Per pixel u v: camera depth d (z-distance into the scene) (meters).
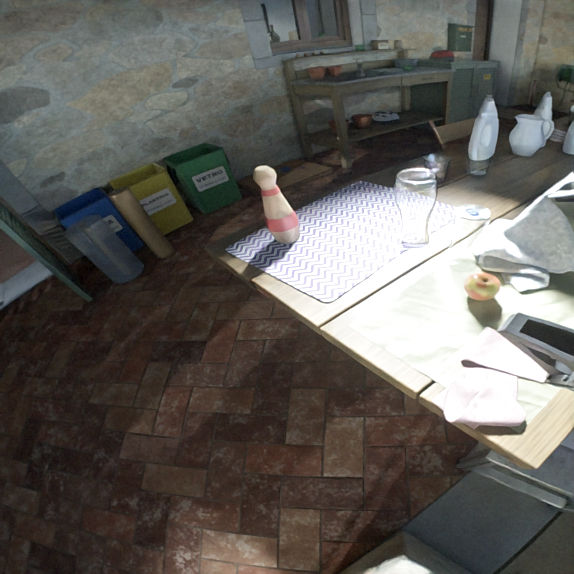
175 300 1.631
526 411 0.460
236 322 1.514
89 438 1.123
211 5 1.188
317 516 0.961
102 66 1.143
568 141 1.024
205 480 1.038
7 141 1.092
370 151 2.766
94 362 1.383
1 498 0.883
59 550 0.778
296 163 2.562
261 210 2.150
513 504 0.960
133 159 1.761
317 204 0.831
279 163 2.631
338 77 1.958
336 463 1.089
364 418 1.202
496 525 0.916
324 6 1.851
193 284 1.699
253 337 1.455
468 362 0.515
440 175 0.927
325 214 0.797
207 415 1.213
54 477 0.988
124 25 1.014
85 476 1.008
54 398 1.245
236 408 1.233
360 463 1.088
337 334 0.564
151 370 1.351
